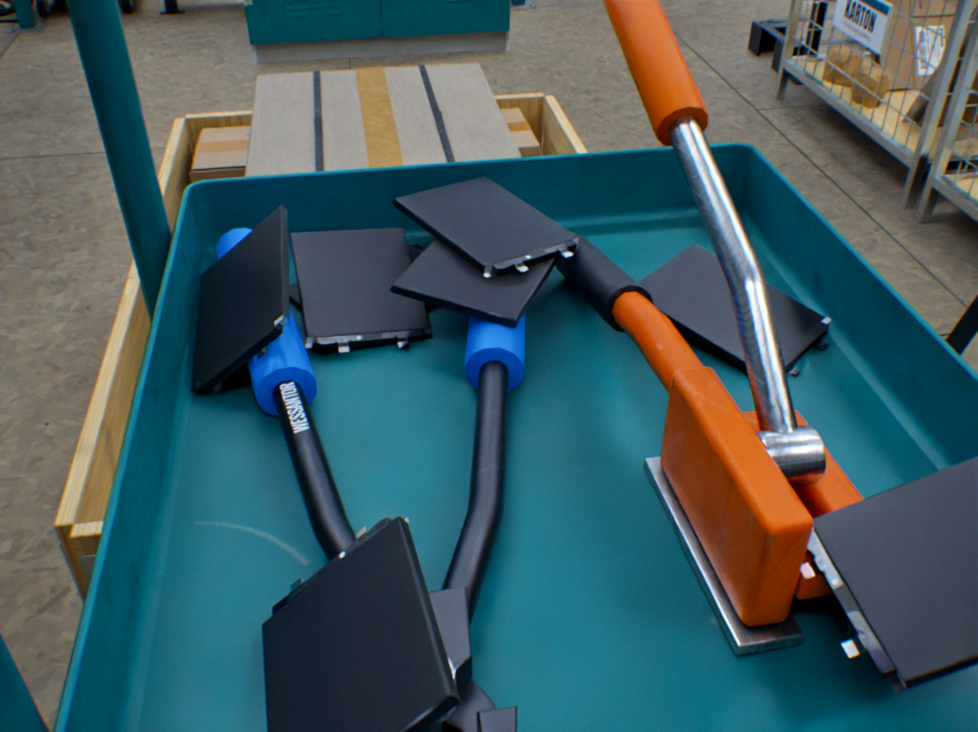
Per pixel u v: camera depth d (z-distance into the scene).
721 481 0.329
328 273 0.503
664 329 0.398
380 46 3.256
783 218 0.539
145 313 1.404
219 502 0.388
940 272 2.057
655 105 0.402
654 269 0.542
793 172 2.481
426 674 0.264
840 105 2.549
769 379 0.343
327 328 0.474
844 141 2.648
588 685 0.317
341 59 3.245
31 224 2.255
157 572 0.357
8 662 0.241
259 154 1.360
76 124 2.769
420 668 0.267
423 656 0.269
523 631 0.335
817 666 0.323
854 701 0.312
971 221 2.251
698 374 0.363
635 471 0.403
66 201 2.355
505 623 0.338
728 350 0.461
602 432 0.424
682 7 3.753
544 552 0.365
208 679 0.319
